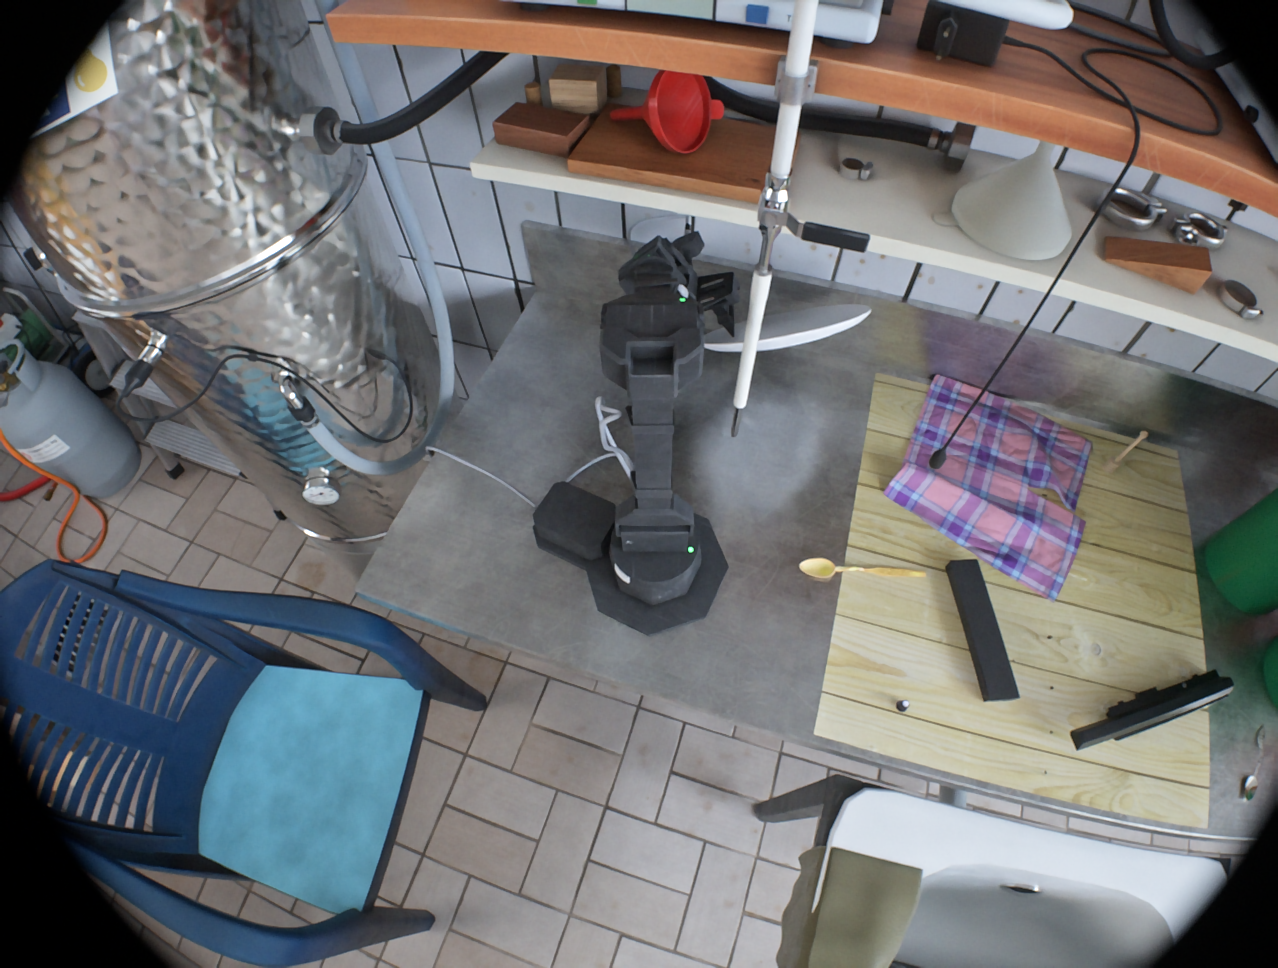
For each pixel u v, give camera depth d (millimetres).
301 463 1040
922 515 958
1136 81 481
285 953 778
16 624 806
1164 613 863
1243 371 882
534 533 937
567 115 750
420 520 960
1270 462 983
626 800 1440
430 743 1508
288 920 1270
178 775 1039
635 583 832
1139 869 697
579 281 1188
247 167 665
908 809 758
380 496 1199
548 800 1439
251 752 1119
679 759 1492
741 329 1050
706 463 1017
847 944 671
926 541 936
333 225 801
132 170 577
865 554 925
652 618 864
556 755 1496
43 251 651
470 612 878
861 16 443
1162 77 494
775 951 1260
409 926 1146
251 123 643
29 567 1745
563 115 750
